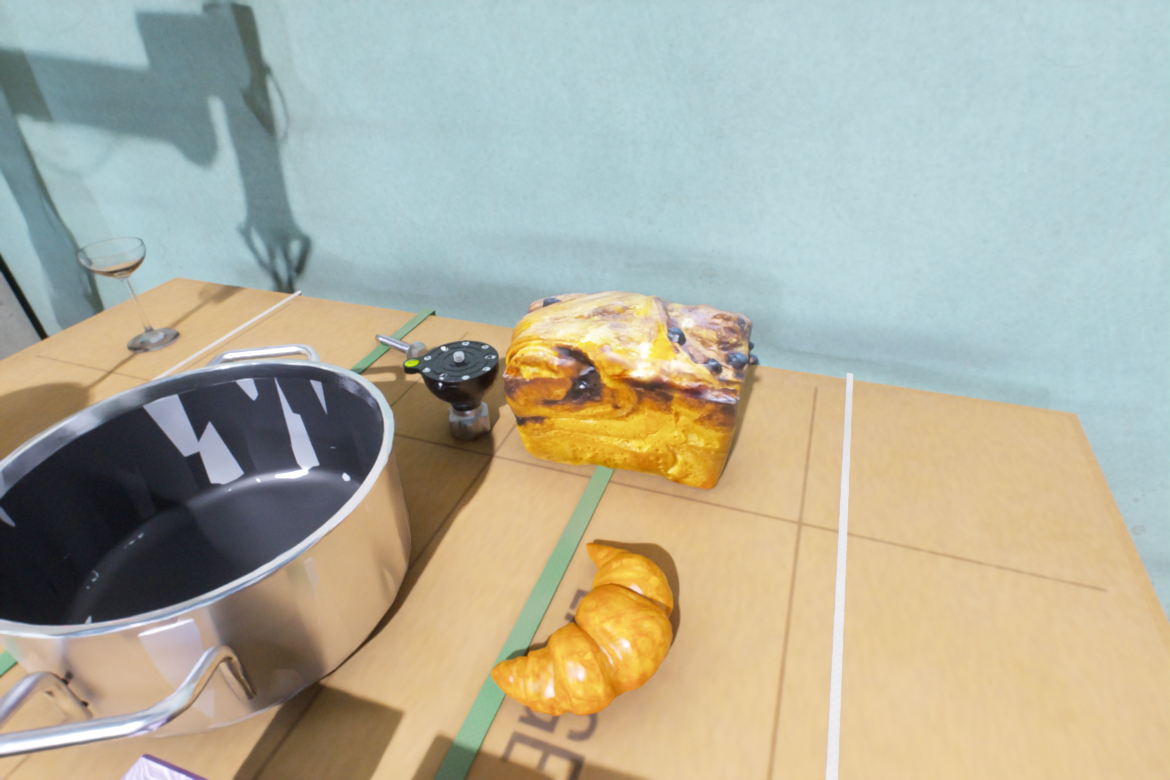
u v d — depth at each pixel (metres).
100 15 0.885
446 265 0.906
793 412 0.632
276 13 0.789
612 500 0.538
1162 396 0.667
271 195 0.951
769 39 0.620
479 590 0.466
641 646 0.375
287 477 0.564
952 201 0.639
